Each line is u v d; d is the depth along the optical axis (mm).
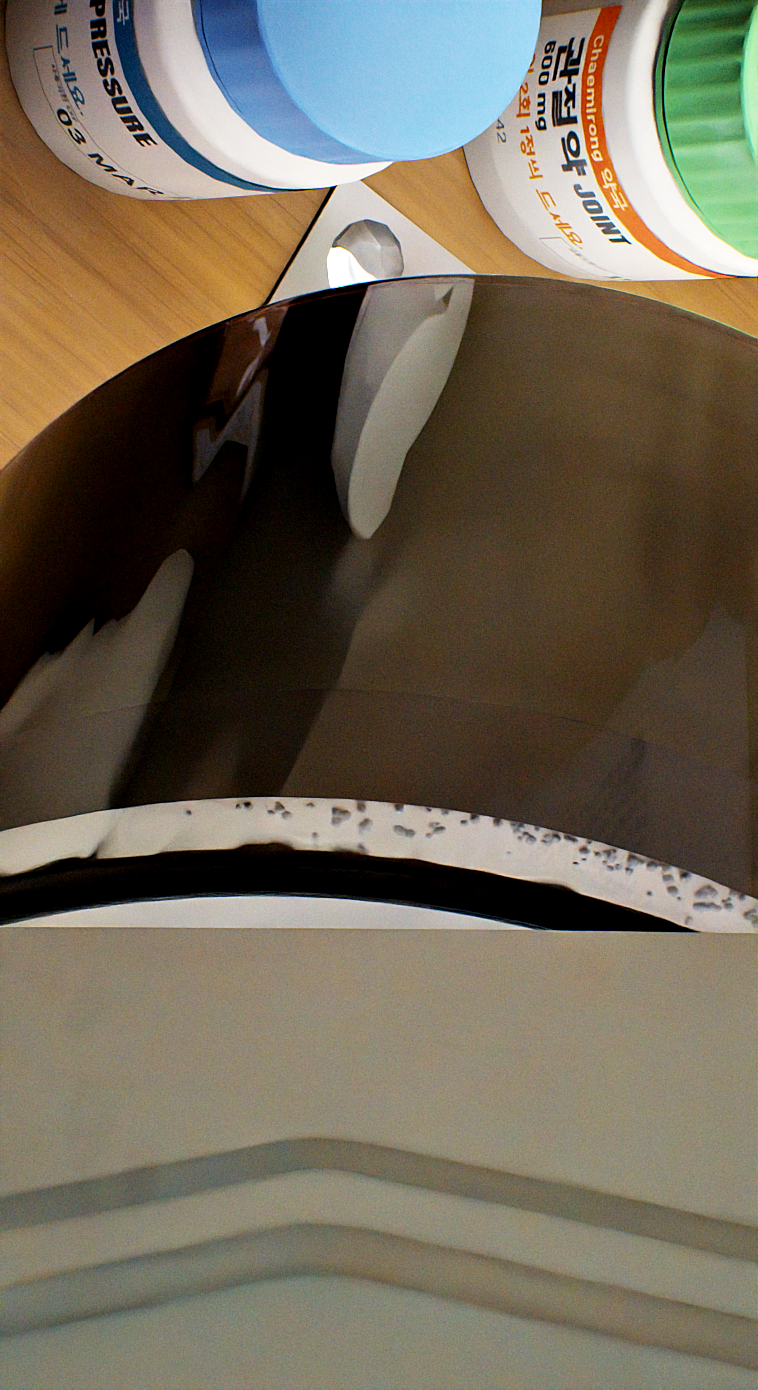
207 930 95
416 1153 77
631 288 543
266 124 440
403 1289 73
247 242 511
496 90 441
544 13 509
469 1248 72
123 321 502
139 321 504
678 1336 70
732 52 462
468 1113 80
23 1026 86
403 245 522
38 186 495
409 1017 87
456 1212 74
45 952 93
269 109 436
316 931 95
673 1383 68
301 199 514
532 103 505
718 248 490
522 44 443
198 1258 72
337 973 91
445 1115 80
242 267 511
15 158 493
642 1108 81
